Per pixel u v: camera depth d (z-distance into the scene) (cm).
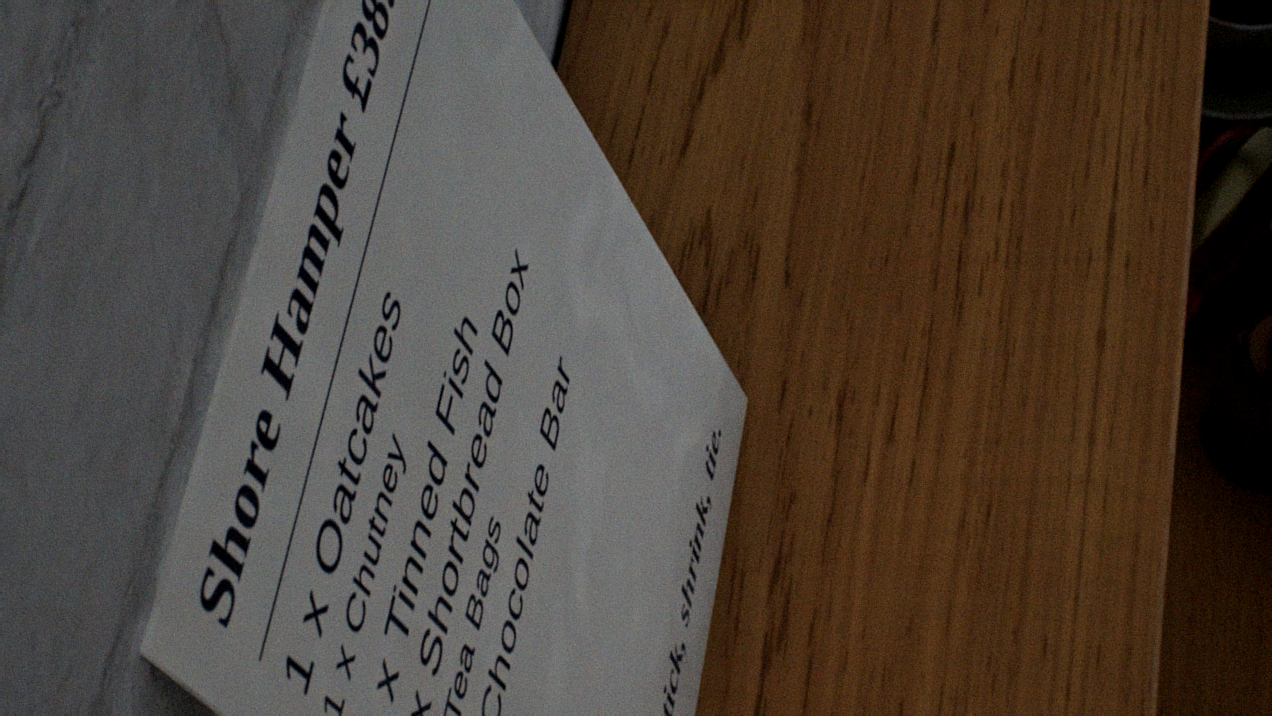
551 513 44.4
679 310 51.0
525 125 43.3
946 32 60.1
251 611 34.1
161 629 31.9
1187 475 134.1
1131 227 57.4
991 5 60.5
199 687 32.8
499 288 42.2
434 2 39.7
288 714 35.1
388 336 38.1
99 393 28.4
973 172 58.2
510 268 42.7
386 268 38.1
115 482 29.5
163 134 29.4
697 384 52.1
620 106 59.3
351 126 37.0
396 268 38.4
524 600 43.2
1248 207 137.0
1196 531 132.5
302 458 35.5
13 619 26.5
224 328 33.5
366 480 37.4
